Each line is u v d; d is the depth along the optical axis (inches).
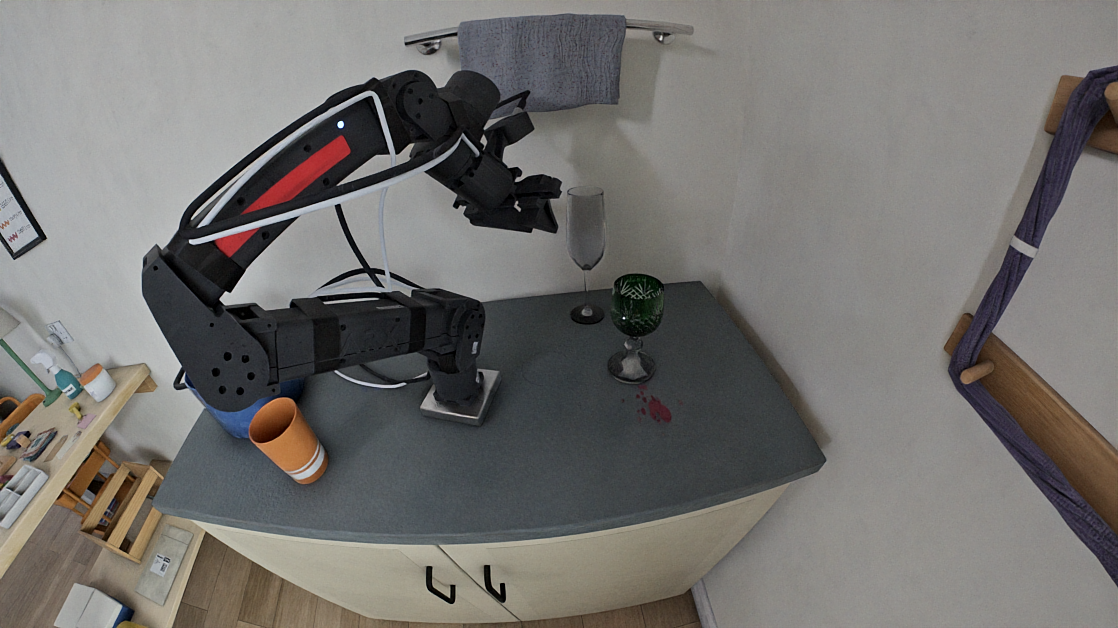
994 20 4.06
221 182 5.50
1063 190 3.59
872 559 12.34
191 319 5.55
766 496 17.39
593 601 28.51
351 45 14.83
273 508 12.94
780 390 18.25
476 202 14.76
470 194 14.20
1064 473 4.04
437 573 18.58
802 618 17.07
